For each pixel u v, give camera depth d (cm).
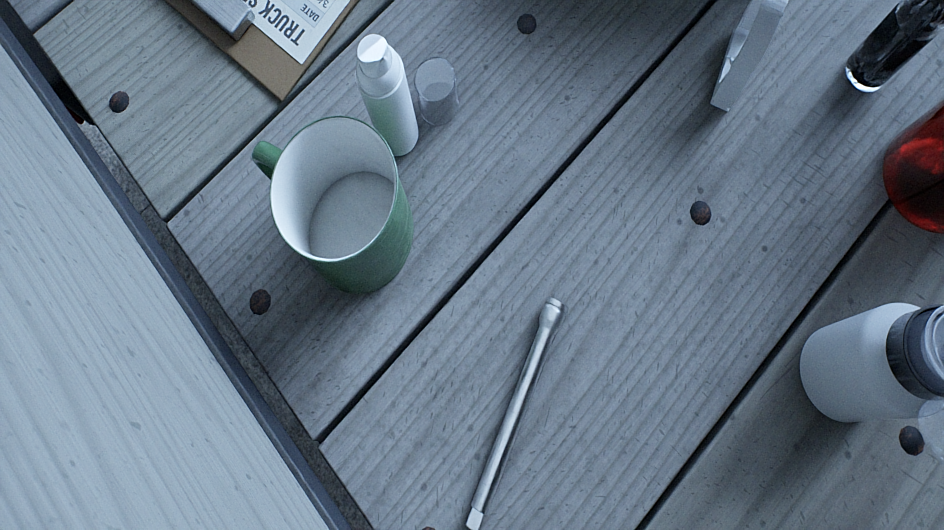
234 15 47.7
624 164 45.8
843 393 37.2
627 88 47.3
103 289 30.9
